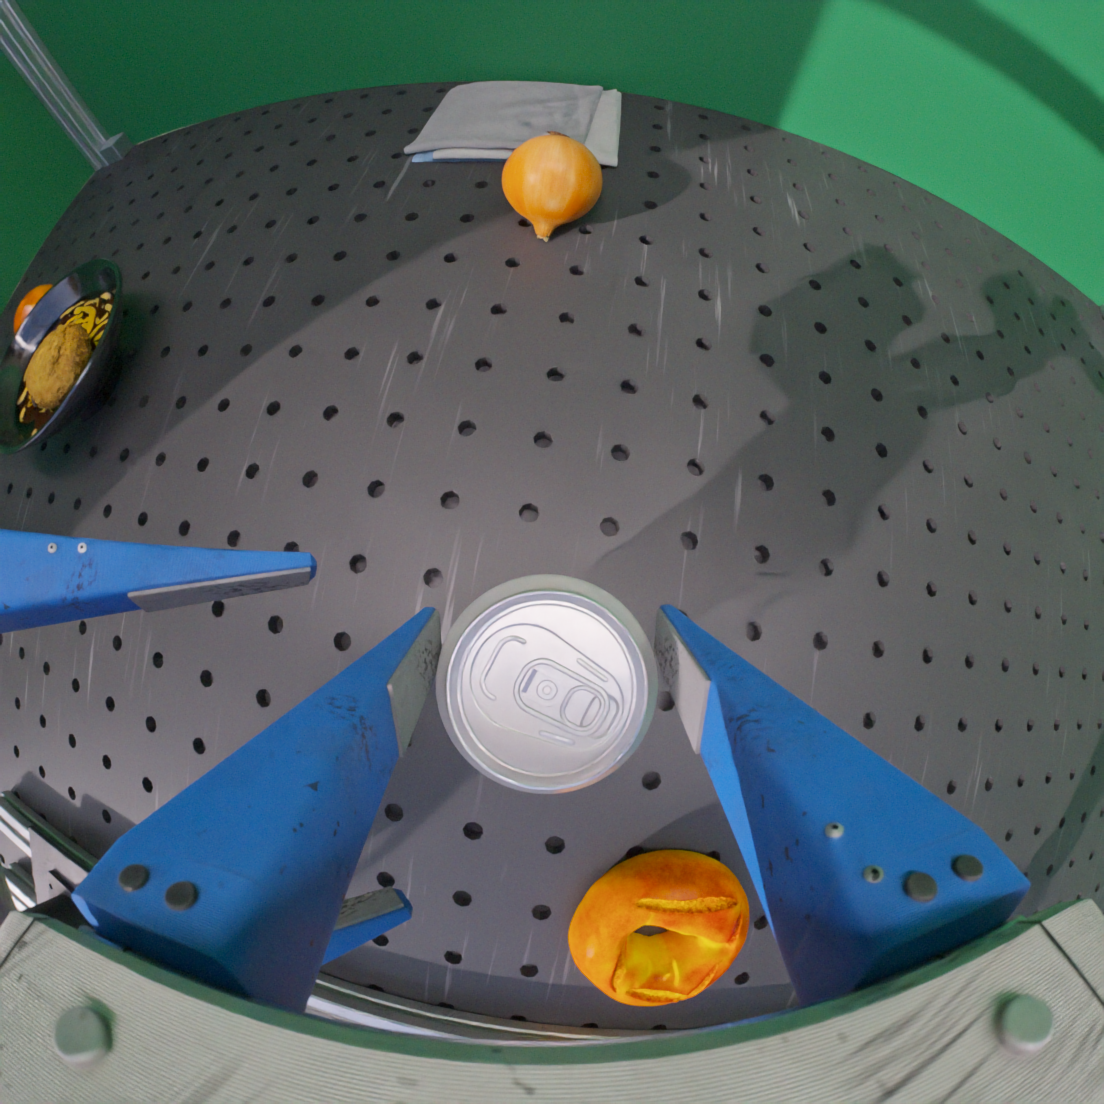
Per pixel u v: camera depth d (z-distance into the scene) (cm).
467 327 33.3
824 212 37.0
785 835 5.9
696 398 33.2
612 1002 24.8
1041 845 25.9
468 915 26.1
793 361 33.3
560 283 34.1
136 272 35.4
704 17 28.2
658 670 29.2
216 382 32.5
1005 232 38.5
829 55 27.9
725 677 9.8
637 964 22.5
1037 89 18.1
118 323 27.5
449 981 25.0
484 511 30.8
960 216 39.0
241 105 40.2
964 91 24.0
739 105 38.3
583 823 27.4
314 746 7.2
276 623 30.5
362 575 30.0
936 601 30.1
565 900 26.4
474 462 31.4
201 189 37.7
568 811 27.5
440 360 32.7
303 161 37.8
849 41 25.3
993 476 32.1
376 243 35.0
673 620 13.4
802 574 30.3
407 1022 21.9
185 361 33.0
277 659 28.9
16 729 26.7
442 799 27.5
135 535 30.2
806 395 32.8
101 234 37.3
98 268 27.7
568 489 31.1
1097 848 25.2
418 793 27.6
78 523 30.3
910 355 34.0
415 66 38.1
